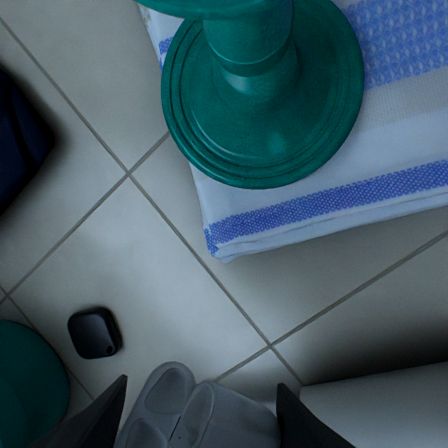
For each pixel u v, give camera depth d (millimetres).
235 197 169
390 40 145
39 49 199
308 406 166
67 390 240
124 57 187
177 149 190
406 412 146
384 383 162
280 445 120
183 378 129
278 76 112
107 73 191
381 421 148
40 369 223
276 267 190
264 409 123
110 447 111
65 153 208
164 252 205
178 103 154
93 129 200
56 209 217
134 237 208
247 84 113
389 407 150
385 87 146
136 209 204
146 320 217
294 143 147
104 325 216
